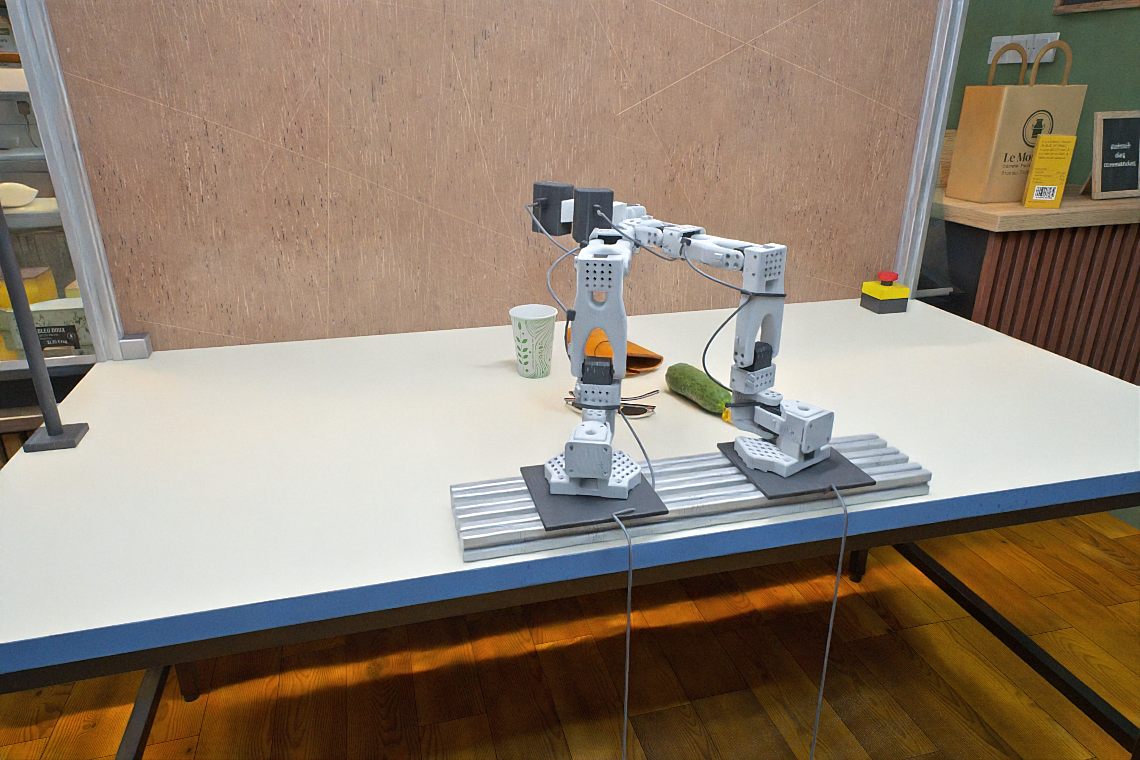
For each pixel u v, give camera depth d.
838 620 1.880
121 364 1.341
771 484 0.880
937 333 1.514
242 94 1.293
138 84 1.251
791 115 1.553
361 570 0.787
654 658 1.754
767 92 1.523
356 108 1.344
